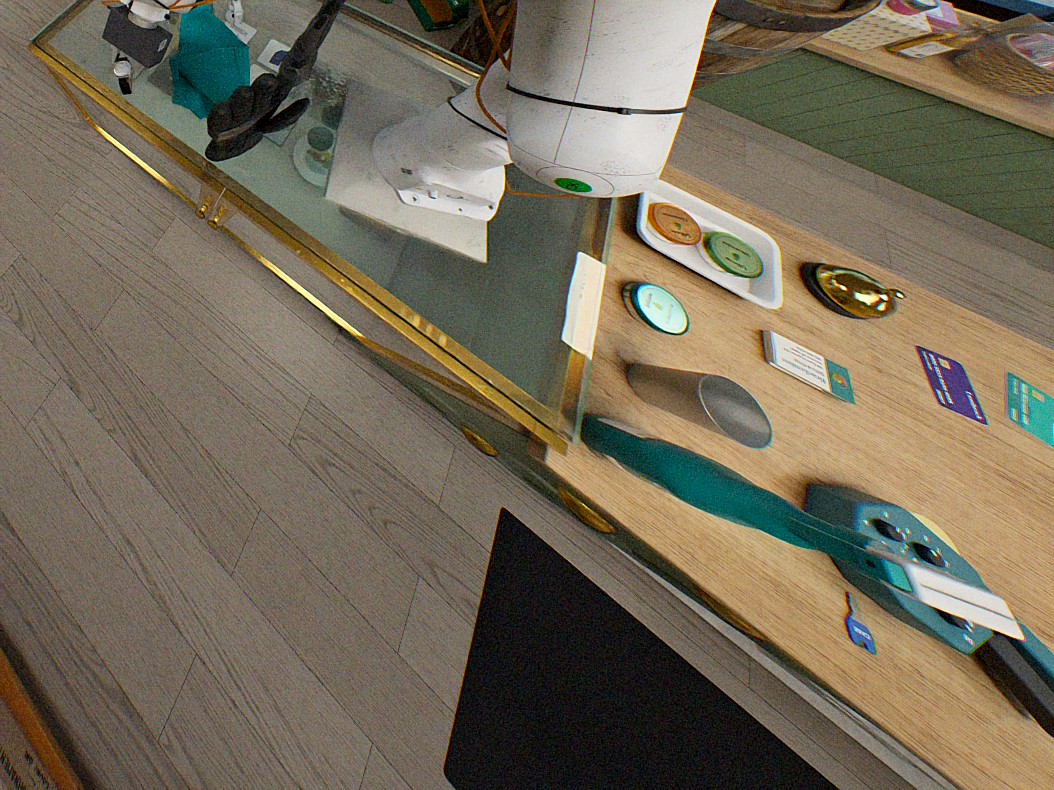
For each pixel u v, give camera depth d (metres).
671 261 0.622
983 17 1.393
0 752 0.799
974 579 0.416
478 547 1.046
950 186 1.419
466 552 1.042
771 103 1.572
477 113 0.460
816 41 1.362
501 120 0.446
